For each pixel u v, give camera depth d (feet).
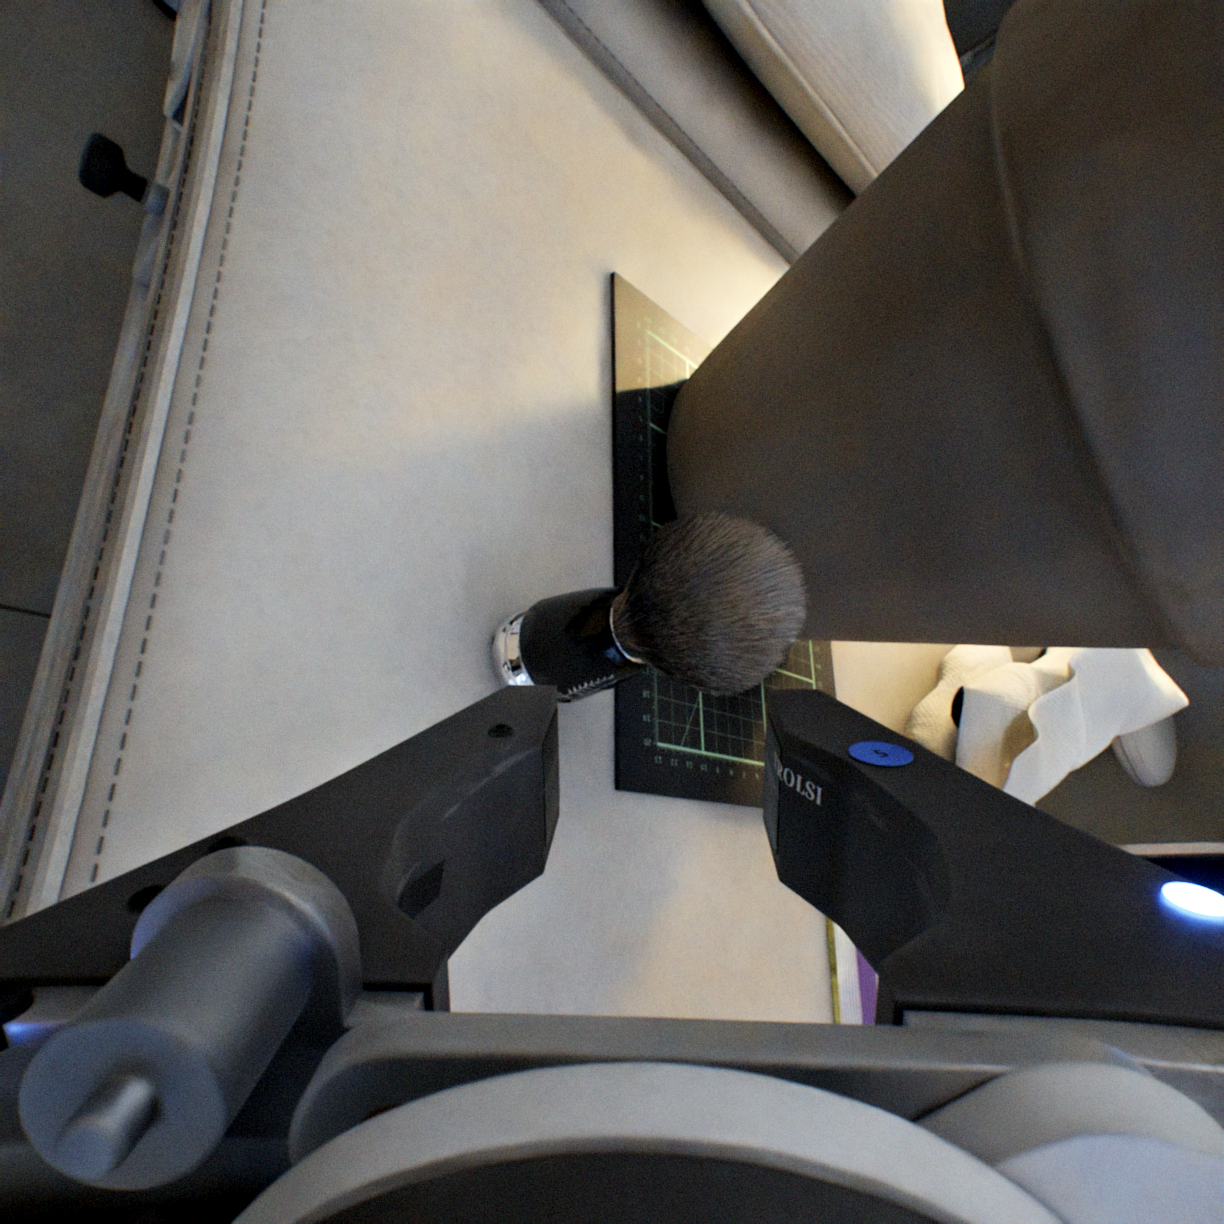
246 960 0.184
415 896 0.322
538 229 1.136
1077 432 0.737
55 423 2.521
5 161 2.616
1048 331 0.721
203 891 0.199
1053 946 0.234
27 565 2.384
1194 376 0.667
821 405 0.948
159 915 0.201
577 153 1.253
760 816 1.212
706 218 1.539
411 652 0.834
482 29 1.153
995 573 0.900
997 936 0.238
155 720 0.684
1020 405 0.778
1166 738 5.564
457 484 0.929
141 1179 0.169
